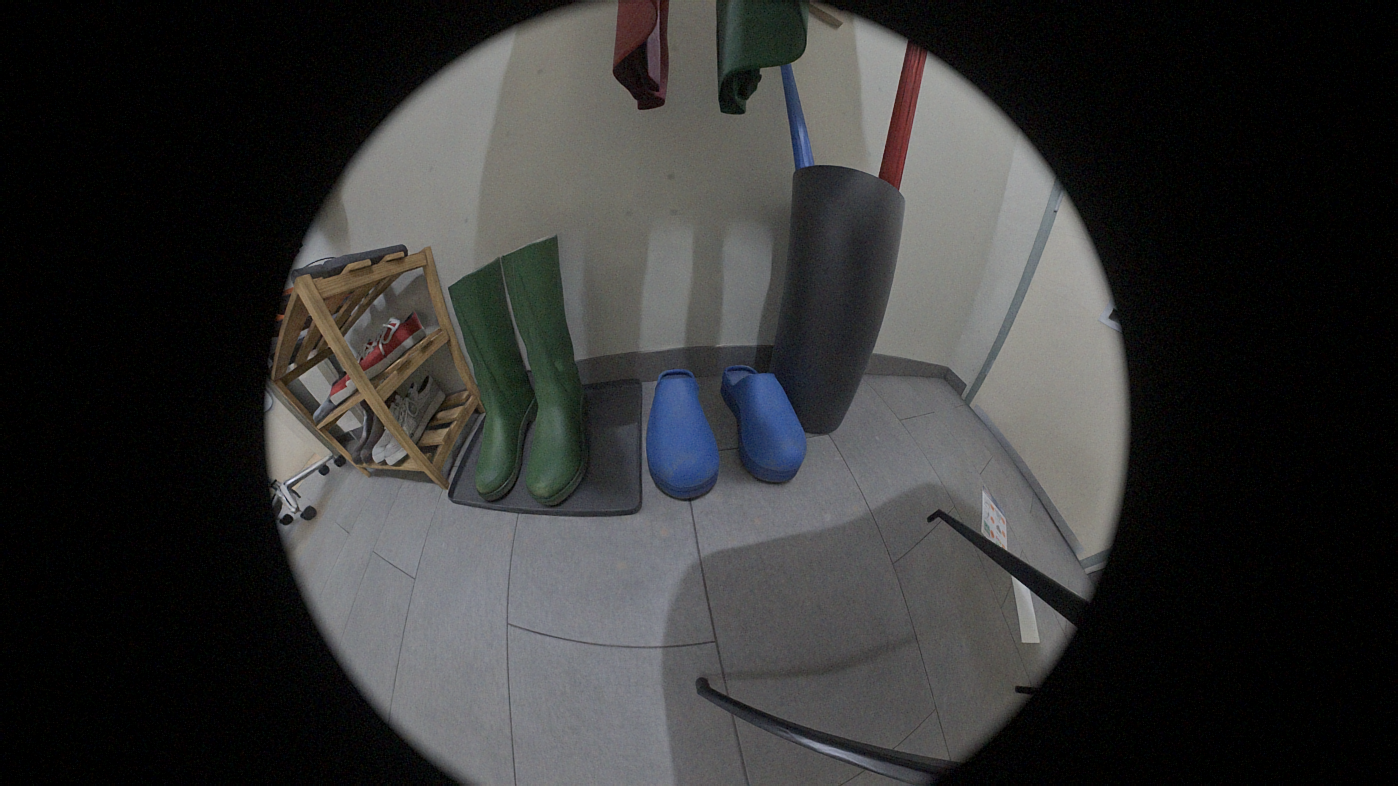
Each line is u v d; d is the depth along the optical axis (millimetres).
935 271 350
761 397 364
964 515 230
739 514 317
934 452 378
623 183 235
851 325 271
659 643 177
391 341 137
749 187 267
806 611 200
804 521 302
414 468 211
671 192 267
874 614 168
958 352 595
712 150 203
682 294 423
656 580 243
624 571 248
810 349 333
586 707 87
